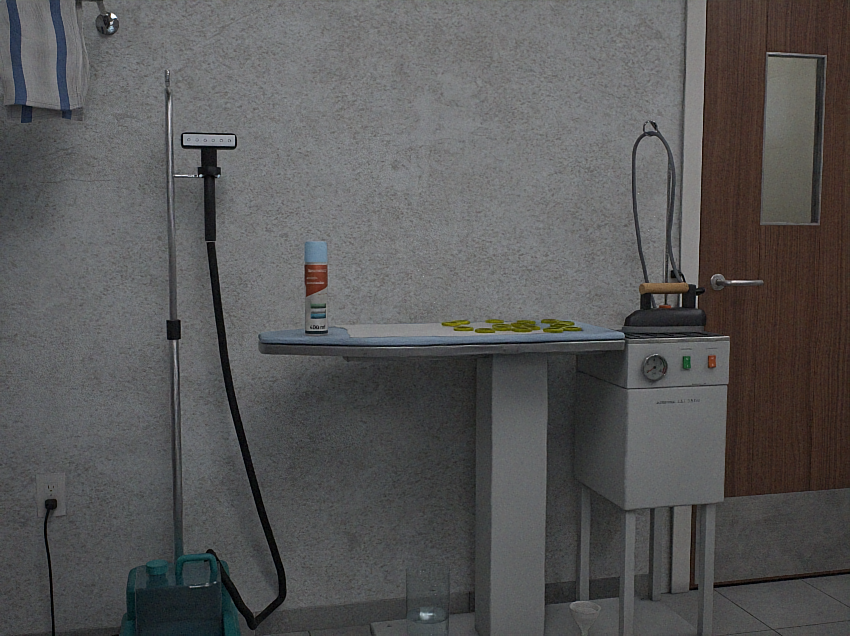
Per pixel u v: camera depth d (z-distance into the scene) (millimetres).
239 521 2704
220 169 2458
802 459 3148
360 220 2711
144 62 2529
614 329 2734
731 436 3073
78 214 2523
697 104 2921
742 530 3115
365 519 2796
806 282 3090
